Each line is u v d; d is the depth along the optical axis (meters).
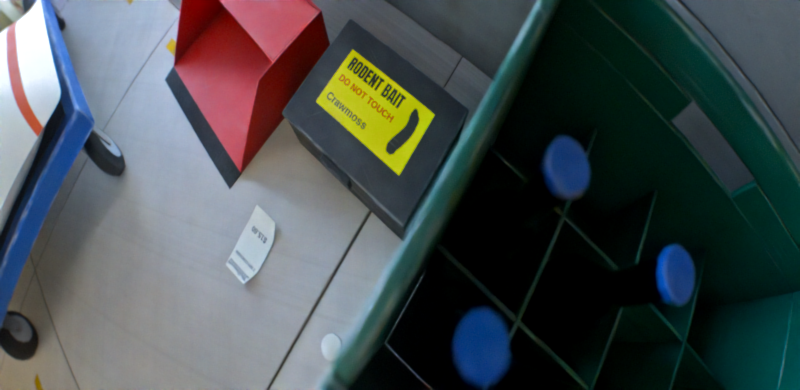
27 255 0.335
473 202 0.444
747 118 0.177
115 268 0.460
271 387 0.420
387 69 0.437
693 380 0.291
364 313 0.145
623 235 0.340
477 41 0.487
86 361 0.418
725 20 0.204
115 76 0.562
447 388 0.384
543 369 0.339
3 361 0.404
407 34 0.554
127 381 0.414
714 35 0.222
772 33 0.169
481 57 0.507
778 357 0.194
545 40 0.304
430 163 0.402
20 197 0.315
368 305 0.146
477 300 0.334
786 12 0.149
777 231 0.195
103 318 0.438
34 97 0.292
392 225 0.436
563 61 0.304
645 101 0.256
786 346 0.189
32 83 0.296
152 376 0.418
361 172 0.401
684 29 0.187
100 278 0.455
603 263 0.300
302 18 0.445
